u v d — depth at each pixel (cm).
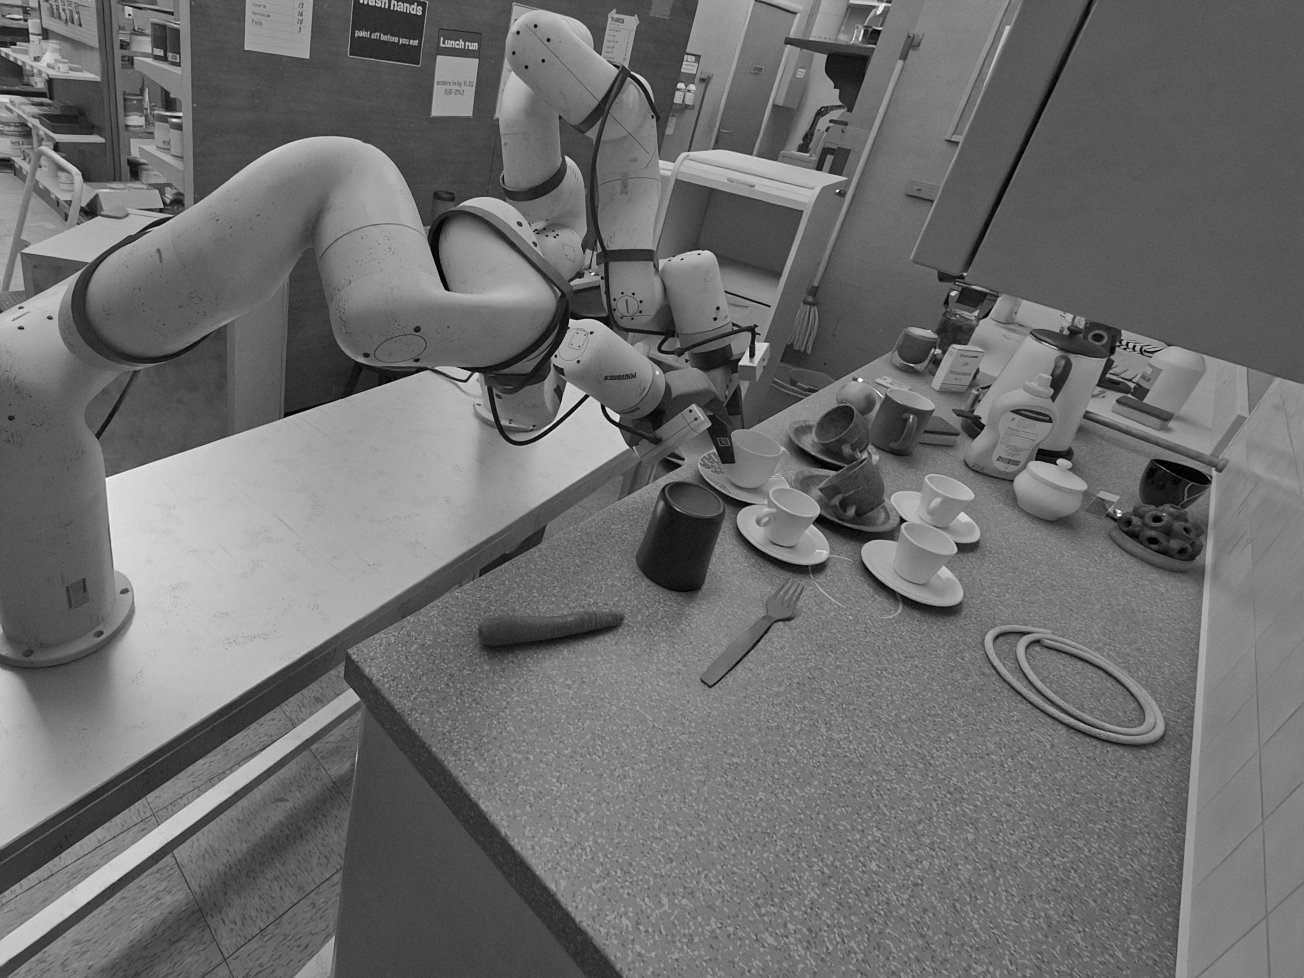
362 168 51.4
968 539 99.3
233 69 202.4
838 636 79.7
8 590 60.5
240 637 68.6
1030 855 59.3
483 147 281.5
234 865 129.4
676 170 243.4
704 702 68.4
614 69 84.9
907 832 59.5
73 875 124.1
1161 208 21.5
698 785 60.4
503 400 74.8
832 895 53.8
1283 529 85.0
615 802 57.8
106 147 433.2
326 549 81.5
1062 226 23.2
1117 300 22.6
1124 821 63.7
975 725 71.1
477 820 56.3
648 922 50.2
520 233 57.2
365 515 88.1
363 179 51.1
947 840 59.4
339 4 216.1
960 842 59.4
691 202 267.4
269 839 134.3
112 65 416.1
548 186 99.1
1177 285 21.6
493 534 88.8
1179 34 20.5
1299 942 42.9
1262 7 19.3
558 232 106.7
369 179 51.3
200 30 192.2
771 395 316.5
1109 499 116.6
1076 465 130.8
